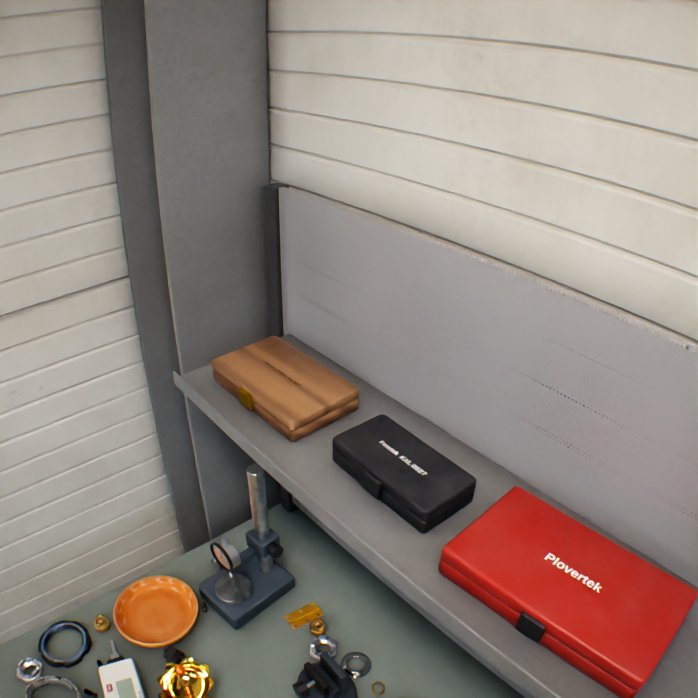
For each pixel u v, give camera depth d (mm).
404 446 707
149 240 1073
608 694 447
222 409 826
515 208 643
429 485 648
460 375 737
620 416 571
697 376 491
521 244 653
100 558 1300
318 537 1193
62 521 1193
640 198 525
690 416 519
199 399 834
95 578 1311
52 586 1230
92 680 868
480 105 630
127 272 1091
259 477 948
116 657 888
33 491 1116
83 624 967
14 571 1145
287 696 875
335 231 837
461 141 669
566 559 546
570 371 605
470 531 584
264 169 962
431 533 632
